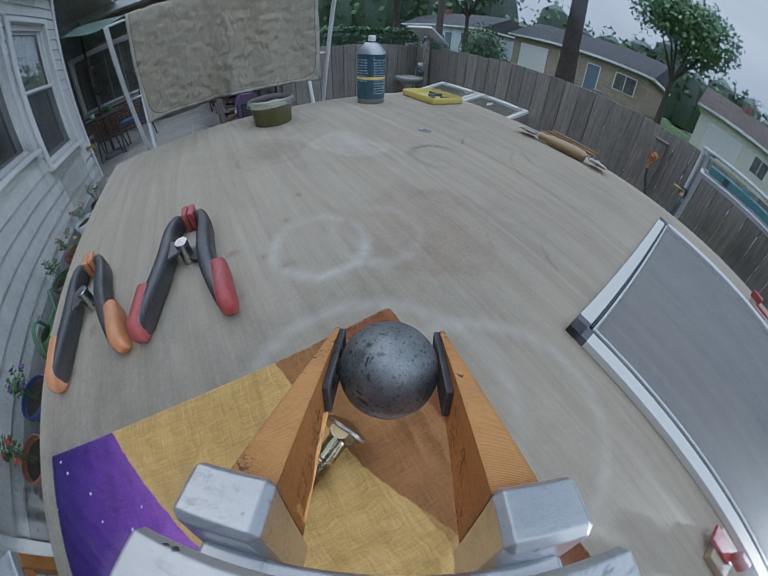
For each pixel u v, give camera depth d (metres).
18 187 0.790
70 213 1.354
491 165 0.386
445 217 0.286
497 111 2.424
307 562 0.096
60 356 0.134
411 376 0.079
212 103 4.310
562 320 0.202
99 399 0.137
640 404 0.145
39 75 0.885
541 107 2.036
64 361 0.138
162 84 0.469
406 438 0.145
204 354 0.173
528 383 0.168
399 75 2.951
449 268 0.236
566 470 0.127
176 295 0.206
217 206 0.295
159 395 0.149
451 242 0.259
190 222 0.255
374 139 0.431
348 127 0.474
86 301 0.178
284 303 0.206
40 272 0.983
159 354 0.169
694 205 1.224
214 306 0.201
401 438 0.145
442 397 0.079
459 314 0.205
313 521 0.112
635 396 0.148
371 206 0.294
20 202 0.813
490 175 0.362
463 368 0.078
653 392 0.146
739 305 0.215
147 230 0.268
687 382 0.154
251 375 0.166
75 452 0.105
